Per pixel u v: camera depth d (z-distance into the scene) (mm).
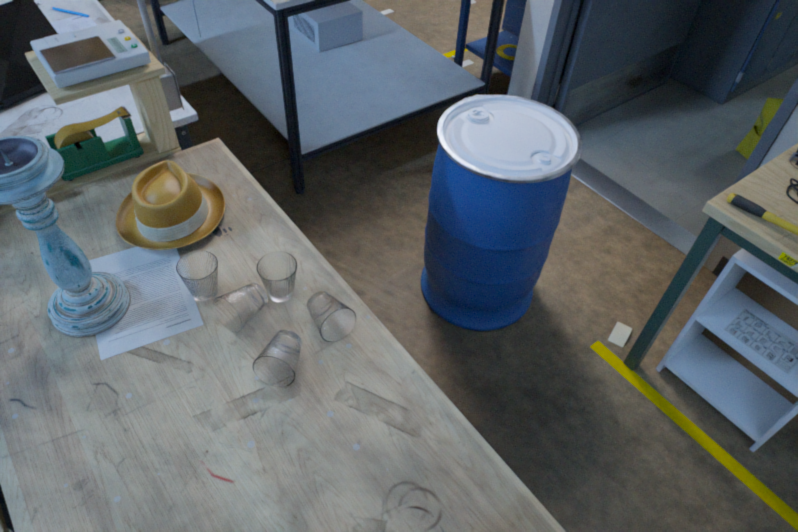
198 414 1120
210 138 3029
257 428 1105
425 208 2728
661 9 2992
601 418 2032
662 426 2020
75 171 1548
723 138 3200
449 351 2196
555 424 2010
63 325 1211
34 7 1824
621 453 1947
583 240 2623
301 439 1094
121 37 1452
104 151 1562
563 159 1807
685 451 1961
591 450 1951
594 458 1932
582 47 2773
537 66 2828
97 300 1227
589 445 1962
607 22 2770
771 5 3005
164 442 1080
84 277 1182
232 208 1511
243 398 1146
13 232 1425
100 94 1841
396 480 1048
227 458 1064
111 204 1504
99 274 1297
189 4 3538
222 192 1523
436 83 3035
